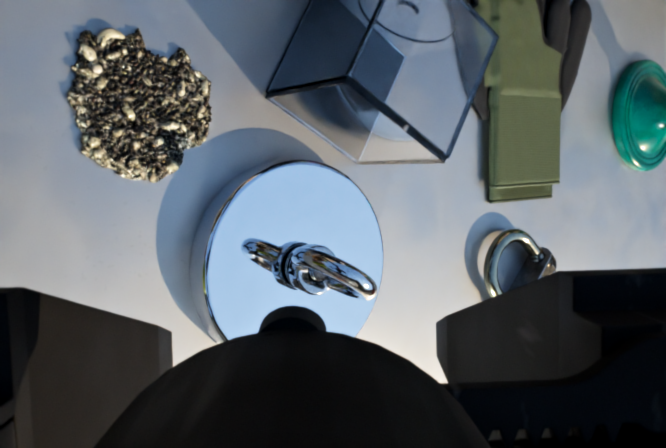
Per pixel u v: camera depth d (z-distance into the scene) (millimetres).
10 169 271
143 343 155
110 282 300
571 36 495
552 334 113
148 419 59
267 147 345
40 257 280
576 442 101
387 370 70
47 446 113
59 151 282
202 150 323
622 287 105
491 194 455
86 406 127
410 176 411
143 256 308
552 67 474
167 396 64
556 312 112
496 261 446
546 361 116
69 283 289
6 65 267
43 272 282
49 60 277
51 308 115
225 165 331
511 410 91
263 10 338
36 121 276
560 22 476
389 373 69
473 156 446
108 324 137
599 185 544
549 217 504
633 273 106
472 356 150
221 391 59
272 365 65
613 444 98
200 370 69
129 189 302
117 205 299
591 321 98
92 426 129
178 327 322
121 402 143
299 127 357
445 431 58
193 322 326
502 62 440
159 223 312
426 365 432
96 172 292
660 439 99
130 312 306
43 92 277
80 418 125
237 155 335
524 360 124
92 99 285
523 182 466
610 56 540
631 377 92
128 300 305
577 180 524
